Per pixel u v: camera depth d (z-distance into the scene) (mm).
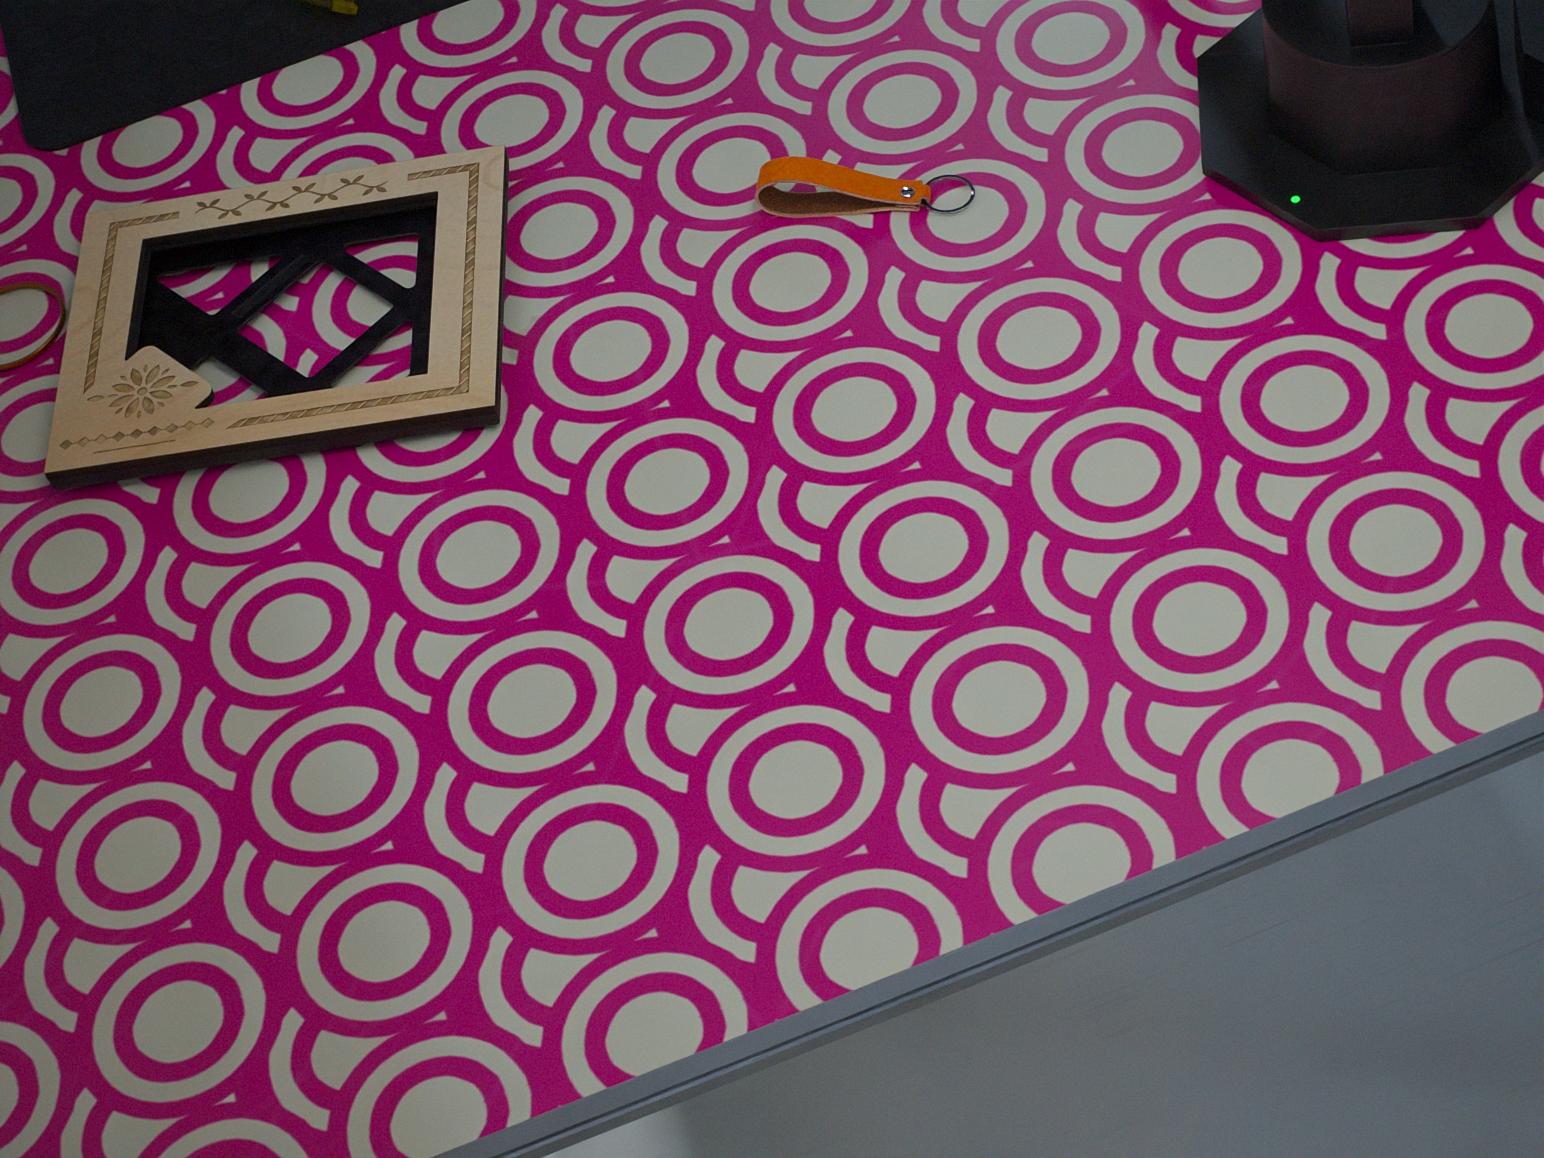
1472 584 1488
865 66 1810
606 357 1698
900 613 1545
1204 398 1596
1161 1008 2084
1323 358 1598
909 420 1626
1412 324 1602
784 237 1731
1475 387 1566
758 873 1461
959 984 1453
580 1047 1419
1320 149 1667
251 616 1627
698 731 1522
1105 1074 2060
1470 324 1594
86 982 1495
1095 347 1634
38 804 1573
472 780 1529
